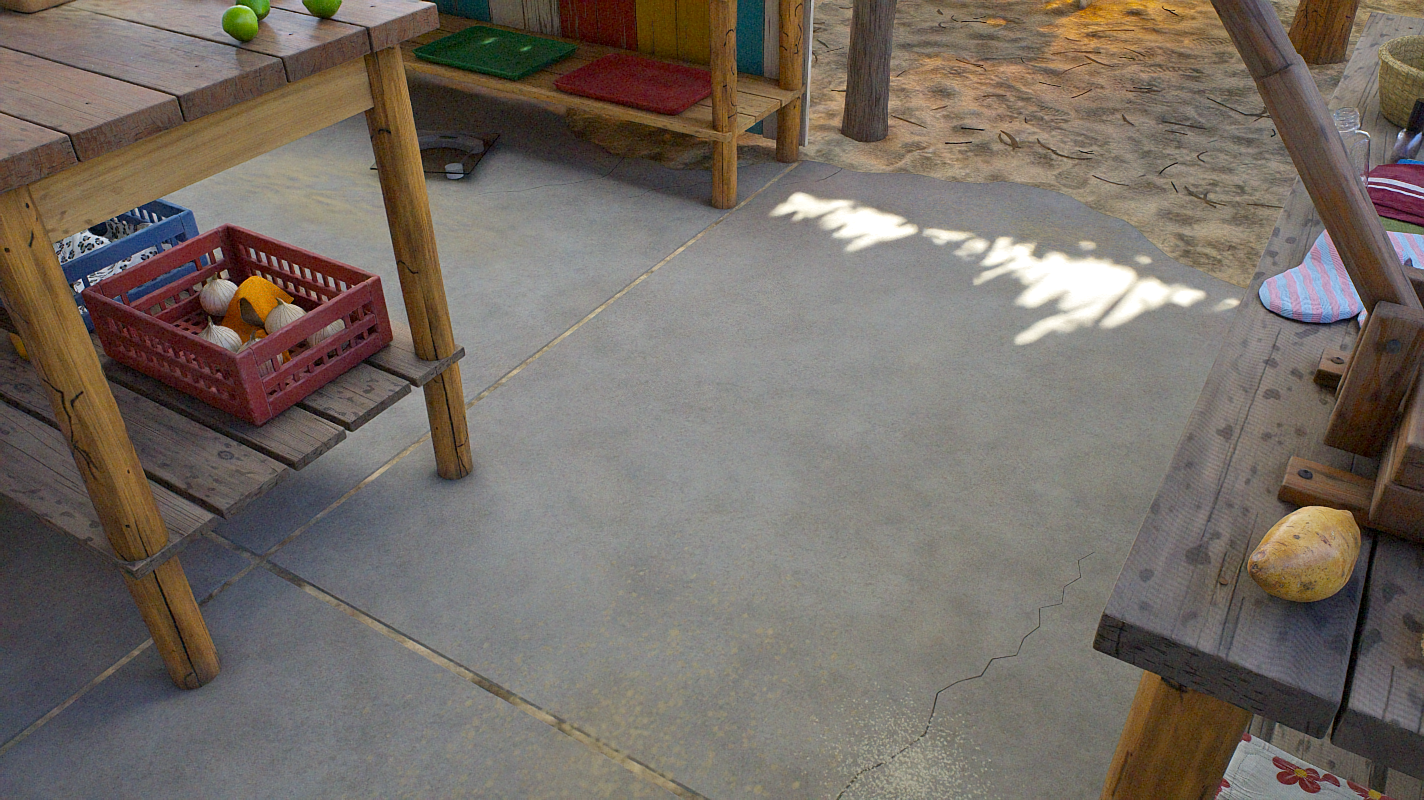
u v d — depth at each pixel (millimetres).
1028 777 1515
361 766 1542
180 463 1672
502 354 2403
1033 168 3186
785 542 1905
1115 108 3554
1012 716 1599
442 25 3633
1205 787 775
